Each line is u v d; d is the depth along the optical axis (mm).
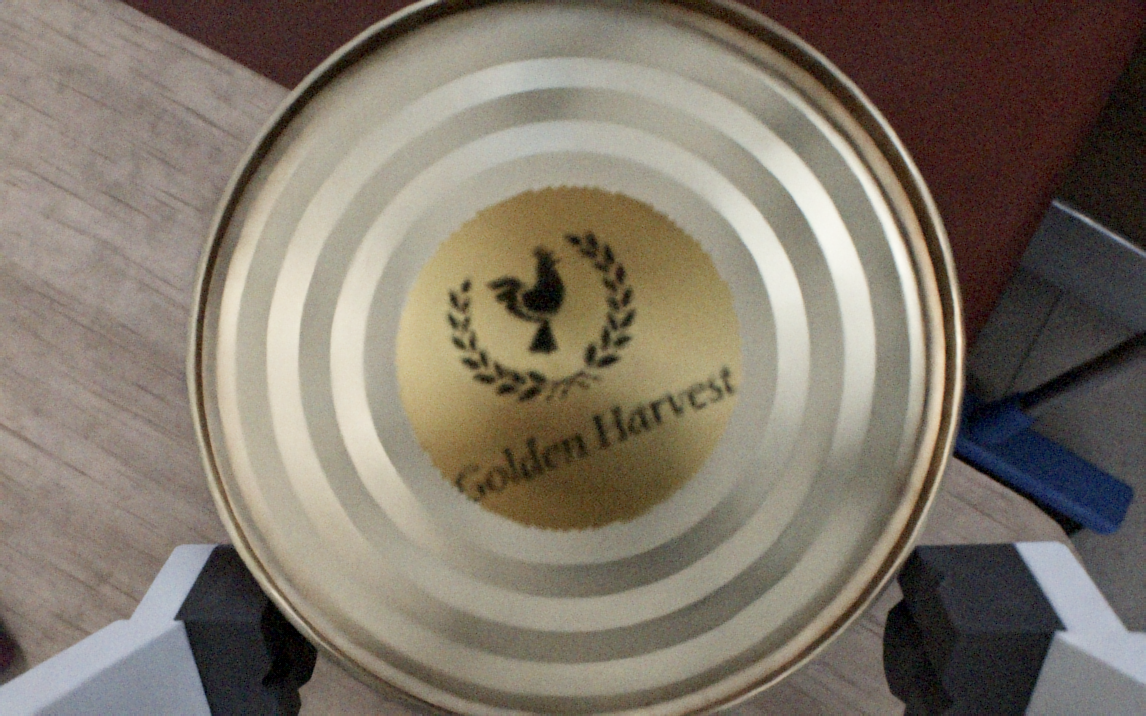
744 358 98
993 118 492
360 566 101
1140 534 920
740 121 98
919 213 96
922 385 97
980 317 499
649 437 99
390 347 100
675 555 99
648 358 99
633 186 99
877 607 217
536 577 100
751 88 98
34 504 228
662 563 99
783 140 98
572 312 99
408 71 100
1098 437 921
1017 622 85
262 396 101
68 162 227
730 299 98
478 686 100
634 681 99
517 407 100
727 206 98
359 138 100
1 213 228
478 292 100
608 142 99
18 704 90
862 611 95
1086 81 490
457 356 100
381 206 100
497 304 100
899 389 97
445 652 100
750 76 97
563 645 99
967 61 492
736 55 98
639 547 99
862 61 496
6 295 228
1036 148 491
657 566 99
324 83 99
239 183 99
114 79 226
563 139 99
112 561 227
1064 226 837
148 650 97
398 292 100
